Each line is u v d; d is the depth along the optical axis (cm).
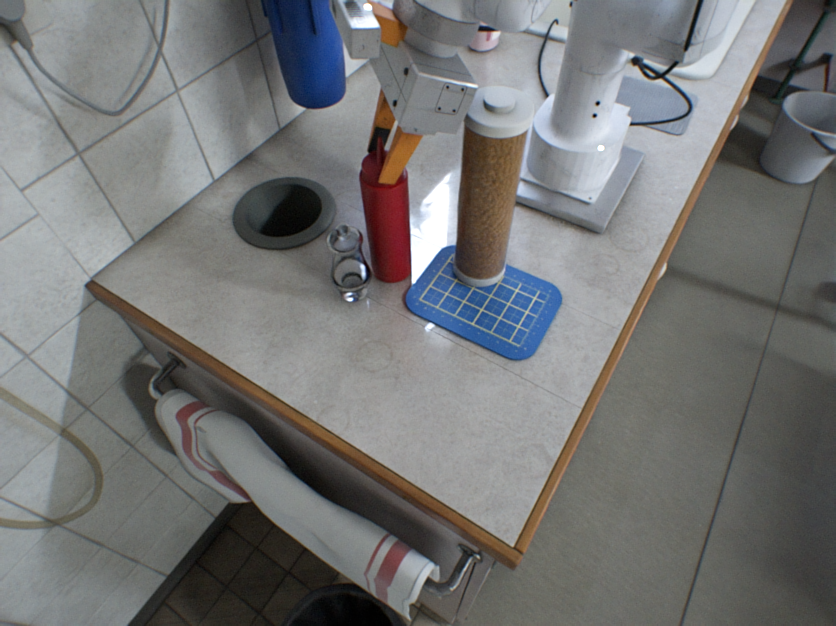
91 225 68.4
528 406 60.4
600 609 124.1
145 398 90.9
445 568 78.4
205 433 71.1
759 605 124.4
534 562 130.0
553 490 55.0
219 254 74.2
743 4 112.9
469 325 66.5
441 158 85.9
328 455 68.1
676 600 125.1
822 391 156.4
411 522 69.0
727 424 150.6
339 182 82.7
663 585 126.9
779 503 137.8
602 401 155.0
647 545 132.1
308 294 70.0
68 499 85.9
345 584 102.4
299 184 81.6
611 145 73.3
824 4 209.2
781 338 167.2
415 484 55.4
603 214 76.0
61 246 66.2
